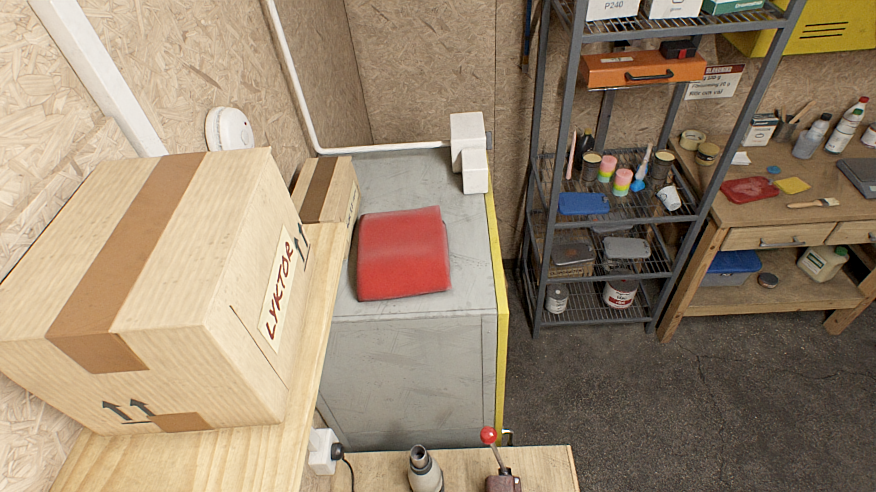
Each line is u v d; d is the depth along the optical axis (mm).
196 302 328
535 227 2602
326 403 1144
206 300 329
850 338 2367
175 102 654
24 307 338
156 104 612
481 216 1063
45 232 397
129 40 568
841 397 2162
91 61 476
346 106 1684
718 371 2296
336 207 937
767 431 2080
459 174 1180
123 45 557
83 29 468
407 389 1093
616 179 1934
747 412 2146
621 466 2024
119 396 384
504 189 2400
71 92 478
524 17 1780
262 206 434
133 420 418
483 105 2050
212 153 464
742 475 1964
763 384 2233
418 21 1788
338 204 947
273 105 1007
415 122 2109
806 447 2022
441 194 1130
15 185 412
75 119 481
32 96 433
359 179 1197
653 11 1361
